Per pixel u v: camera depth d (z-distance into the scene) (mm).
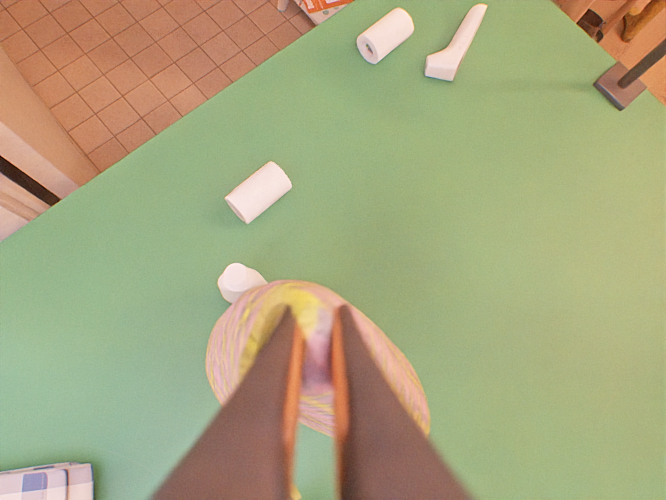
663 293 631
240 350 165
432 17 712
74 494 471
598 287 624
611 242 643
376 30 643
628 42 1747
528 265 622
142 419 527
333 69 671
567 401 580
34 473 465
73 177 926
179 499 54
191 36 1568
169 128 622
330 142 640
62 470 470
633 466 568
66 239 571
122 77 1503
